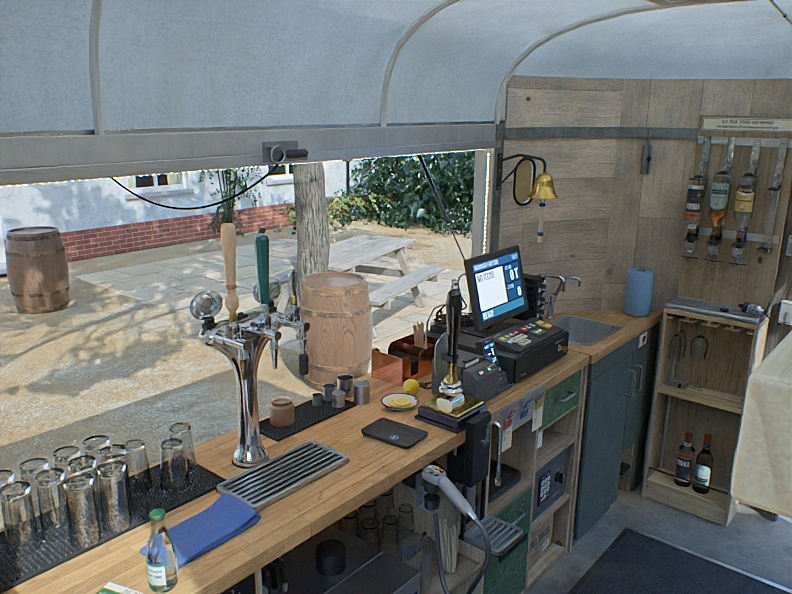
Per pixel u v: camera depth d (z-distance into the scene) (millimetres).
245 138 1854
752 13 2545
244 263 10252
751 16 2578
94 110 1544
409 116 2427
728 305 3094
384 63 2242
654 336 3257
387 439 2003
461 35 2380
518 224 3043
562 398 2630
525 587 2694
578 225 3203
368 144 2226
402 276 8152
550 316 3157
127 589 1380
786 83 2856
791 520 3211
